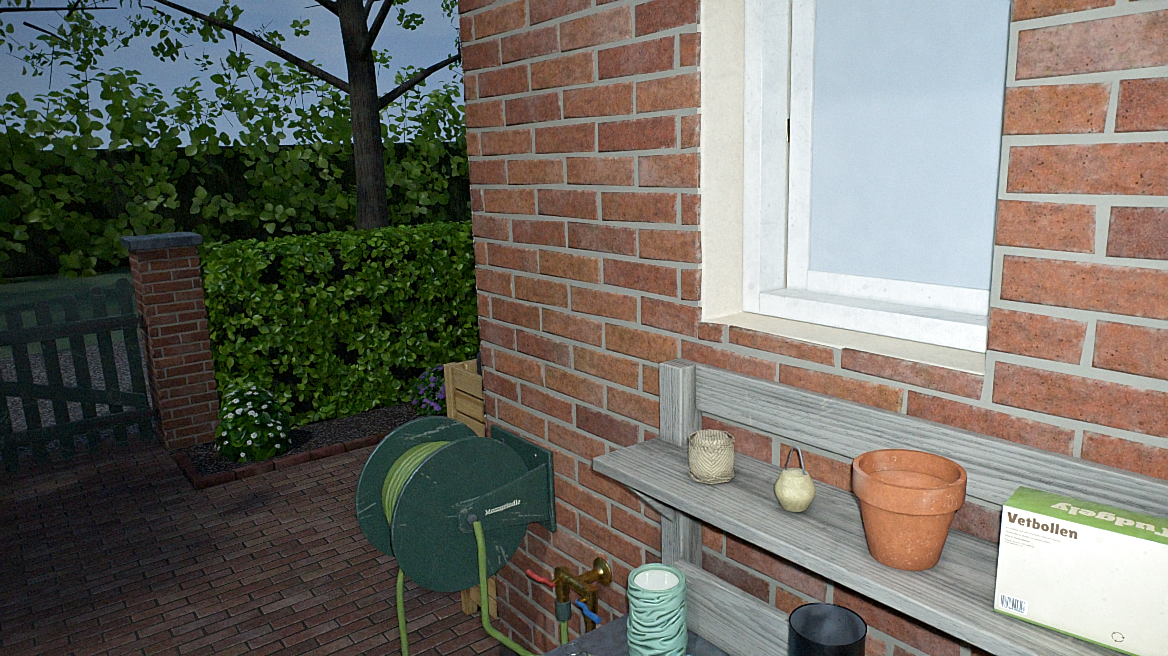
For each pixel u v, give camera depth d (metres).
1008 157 0.924
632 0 1.378
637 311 1.500
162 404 4.763
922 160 1.209
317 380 5.220
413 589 3.187
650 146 1.397
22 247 12.496
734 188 1.382
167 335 4.727
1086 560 0.782
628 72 1.413
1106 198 0.851
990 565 0.948
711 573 1.449
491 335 1.947
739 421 1.297
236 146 14.175
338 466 4.507
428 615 2.999
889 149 1.249
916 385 1.064
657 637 1.280
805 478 1.088
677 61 1.317
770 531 1.053
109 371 4.639
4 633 2.951
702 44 1.287
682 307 1.398
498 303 1.897
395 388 5.498
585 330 1.636
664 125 1.361
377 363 5.393
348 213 15.858
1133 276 0.839
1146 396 0.848
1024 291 0.931
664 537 1.443
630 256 1.491
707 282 1.376
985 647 0.821
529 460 1.872
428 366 5.660
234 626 2.962
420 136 15.857
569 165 1.590
